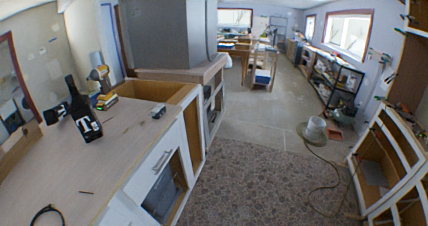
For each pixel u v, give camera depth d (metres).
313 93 2.907
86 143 0.465
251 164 1.490
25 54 1.020
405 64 0.515
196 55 1.091
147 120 0.584
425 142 0.327
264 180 1.329
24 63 1.056
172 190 0.938
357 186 0.994
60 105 0.546
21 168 0.292
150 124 0.563
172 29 0.887
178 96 0.792
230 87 2.991
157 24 0.888
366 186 0.942
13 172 0.256
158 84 0.991
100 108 0.629
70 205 0.262
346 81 2.227
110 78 2.062
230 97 2.644
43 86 1.584
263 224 0.991
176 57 1.011
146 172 0.498
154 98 1.083
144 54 1.068
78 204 0.272
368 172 1.062
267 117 2.156
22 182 0.247
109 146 0.460
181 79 1.081
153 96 1.074
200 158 1.346
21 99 1.775
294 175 1.345
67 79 0.338
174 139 0.676
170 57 1.024
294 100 2.603
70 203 0.267
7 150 0.252
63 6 1.225
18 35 0.729
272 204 1.126
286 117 2.157
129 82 1.027
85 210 0.265
